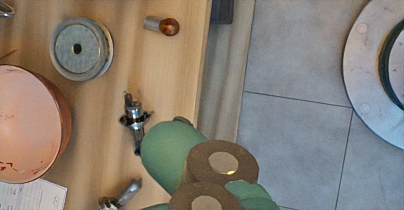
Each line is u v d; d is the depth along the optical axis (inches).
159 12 20.55
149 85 21.10
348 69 44.65
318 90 47.43
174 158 4.68
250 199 4.12
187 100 20.70
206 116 44.51
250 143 50.05
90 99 22.00
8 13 20.77
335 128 47.45
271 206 4.16
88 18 20.87
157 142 4.85
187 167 4.43
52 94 19.28
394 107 43.95
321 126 47.80
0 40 22.94
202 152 4.64
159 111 21.13
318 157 48.28
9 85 21.78
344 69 44.74
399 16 42.86
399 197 46.60
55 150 21.66
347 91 44.92
